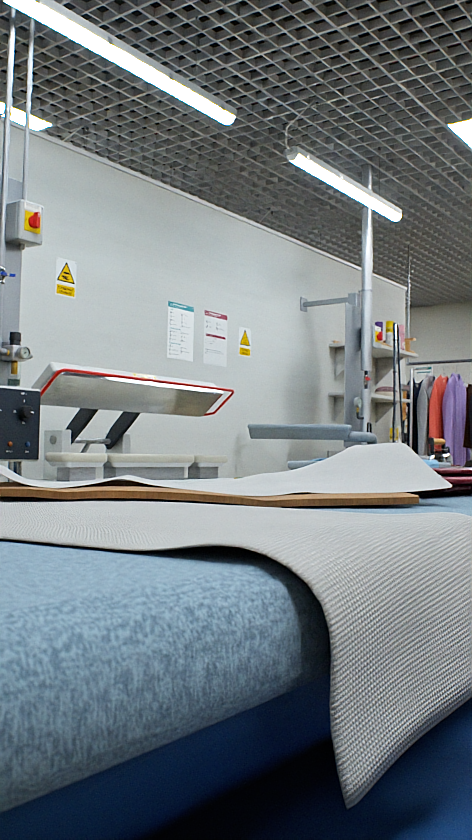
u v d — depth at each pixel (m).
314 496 0.451
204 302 4.343
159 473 3.087
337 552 0.227
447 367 9.311
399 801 0.291
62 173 3.528
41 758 0.136
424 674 0.246
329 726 0.265
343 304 5.621
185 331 4.206
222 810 0.282
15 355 2.600
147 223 3.979
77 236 3.598
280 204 5.757
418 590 0.250
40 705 0.136
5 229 2.590
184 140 4.602
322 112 4.176
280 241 4.969
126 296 3.851
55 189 3.494
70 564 0.206
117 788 0.170
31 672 0.136
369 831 0.267
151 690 0.159
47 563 0.207
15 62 3.662
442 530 0.296
